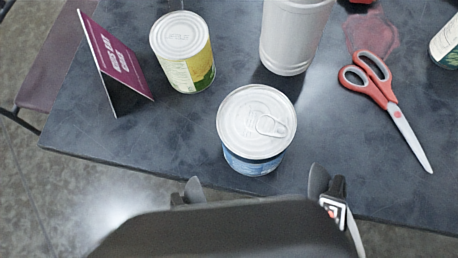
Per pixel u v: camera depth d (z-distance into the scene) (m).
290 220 0.055
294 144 0.443
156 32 0.395
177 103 0.470
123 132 0.458
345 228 0.198
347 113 0.456
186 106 0.468
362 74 0.465
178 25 0.398
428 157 0.430
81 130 0.461
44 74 0.817
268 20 0.348
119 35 0.514
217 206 0.067
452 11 0.509
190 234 0.054
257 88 0.353
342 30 0.503
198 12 0.524
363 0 0.496
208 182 0.430
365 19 0.509
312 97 0.466
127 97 0.476
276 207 0.062
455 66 0.460
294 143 0.444
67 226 1.129
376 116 0.453
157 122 0.461
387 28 0.501
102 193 1.166
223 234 0.052
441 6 0.513
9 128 1.267
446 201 0.409
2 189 1.182
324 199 0.206
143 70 0.491
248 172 0.409
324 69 0.480
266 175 0.430
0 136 1.256
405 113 0.452
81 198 1.162
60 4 1.472
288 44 0.362
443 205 0.408
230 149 0.327
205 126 0.456
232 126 0.339
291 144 0.443
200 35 0.391
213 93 0.473
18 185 1.186
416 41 0.492
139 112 0.467
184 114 0.464
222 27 0.512
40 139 0.459
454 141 0.436
